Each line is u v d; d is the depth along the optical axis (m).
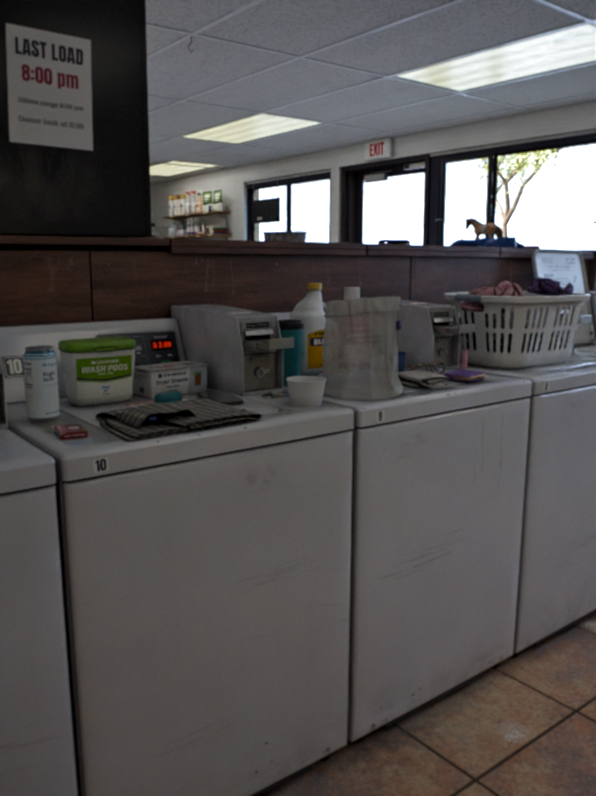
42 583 1.242
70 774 1.328
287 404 1.684
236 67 3.732
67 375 1.634
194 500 1.411
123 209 1.959
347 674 1.760
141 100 1.944
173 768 1.474
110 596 1.328
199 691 1.487
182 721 1.472
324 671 1.707
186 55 3.511
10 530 1.194
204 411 1.523
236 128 5.442
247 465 1.478
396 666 1.871
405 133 5.609
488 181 5.124
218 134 5.695
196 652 1.467
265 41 3.290
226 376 1.832
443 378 1.930
